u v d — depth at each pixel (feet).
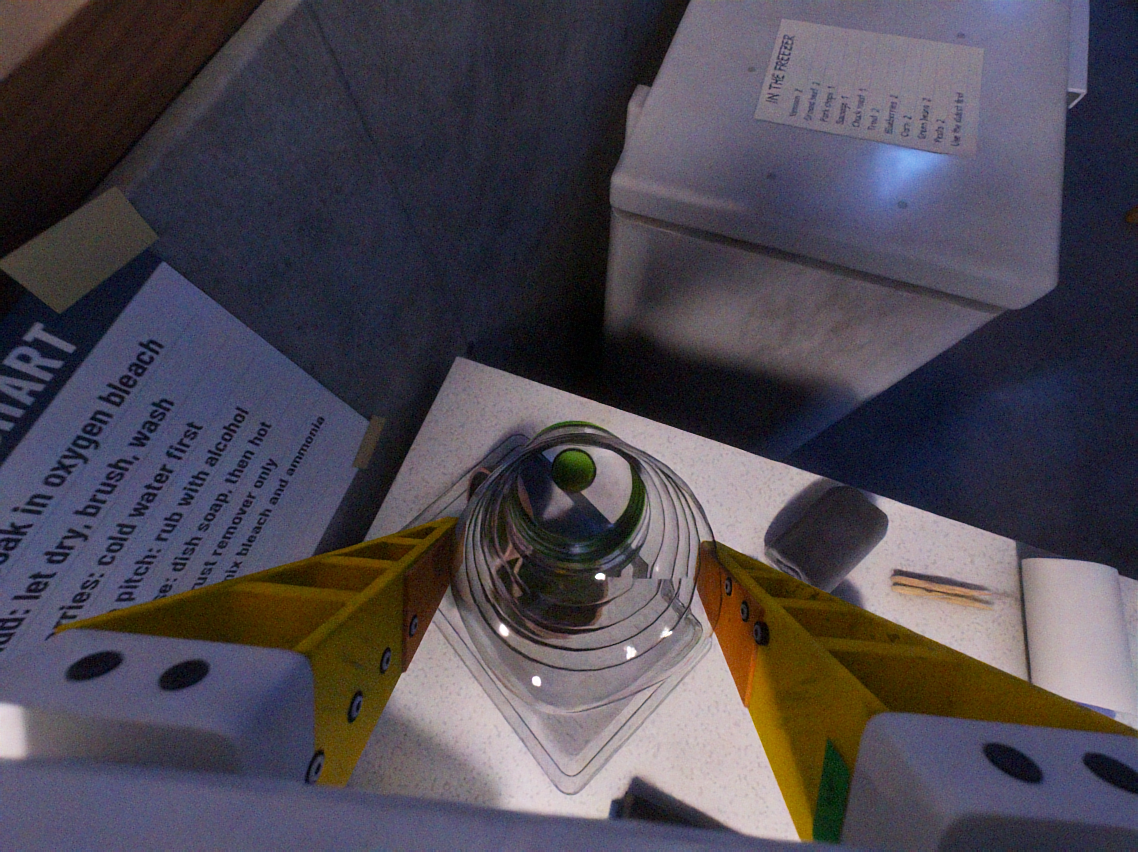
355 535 1.474
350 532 1.439
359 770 1.197
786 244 1.942
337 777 0.214
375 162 1.022
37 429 0.601
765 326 2.465
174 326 0.723
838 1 2.261
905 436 4.350
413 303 1.351
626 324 2.939
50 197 0.573
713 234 2.092
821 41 2.166
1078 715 0.186
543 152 1.899
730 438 3.949
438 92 1.147
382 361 1.299
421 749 1.206
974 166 1.879
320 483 1.206
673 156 1.979
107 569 0.749
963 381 4.504
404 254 1.233
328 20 0.805
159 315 0.697
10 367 0.556
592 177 2.715
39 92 0.535
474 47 1.225
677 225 2.119
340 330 1.093
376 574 0.283
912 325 2.090
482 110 1.362
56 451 0.629
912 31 2.164
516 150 1.659
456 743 1.206
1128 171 5.245
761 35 2.207
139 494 0.758
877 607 1.264
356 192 0.998
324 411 1.127
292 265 0.902
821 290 2.099
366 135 0.972
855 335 2.280
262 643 0.239
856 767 0.179
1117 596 1.098
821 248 1.897
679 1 3.368
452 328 1.642
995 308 1.895
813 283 2.079
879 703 0.180
